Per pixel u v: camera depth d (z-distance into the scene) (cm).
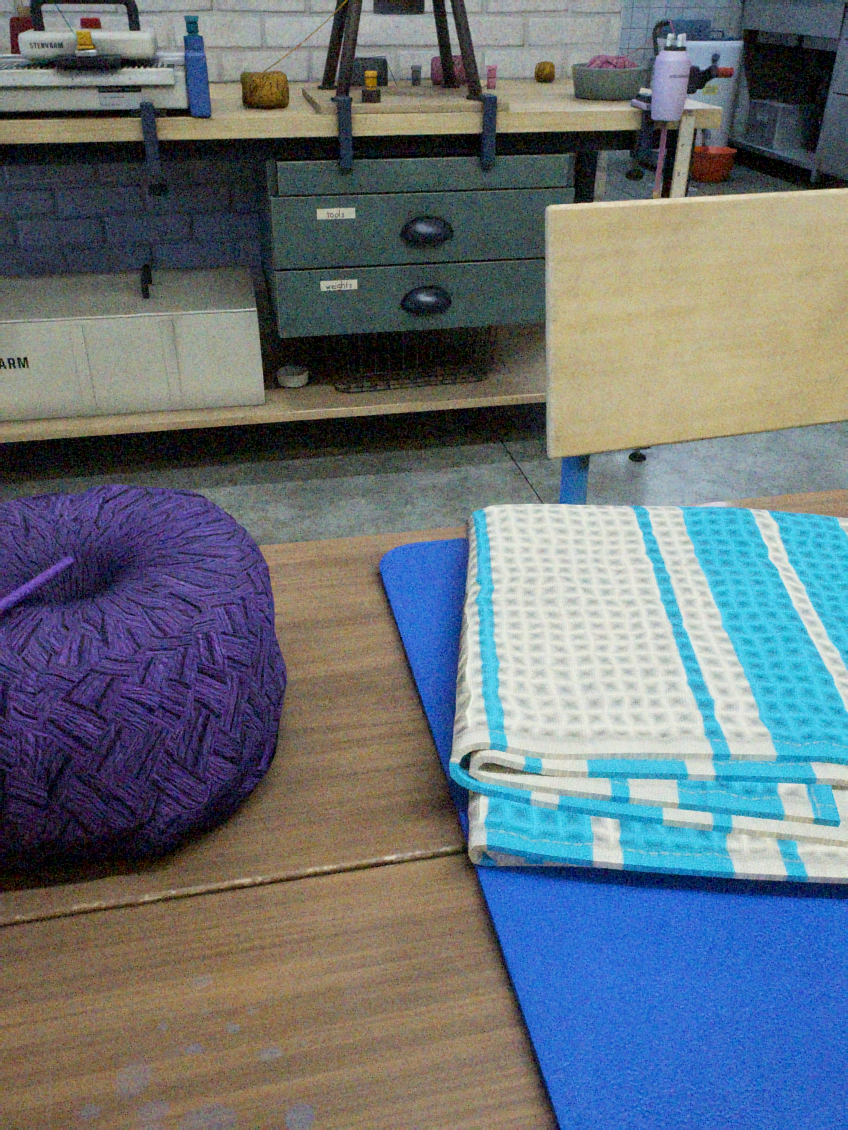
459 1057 21.5
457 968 23.4
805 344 70.3
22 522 28.0
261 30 208.3
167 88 158.1
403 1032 22.0
